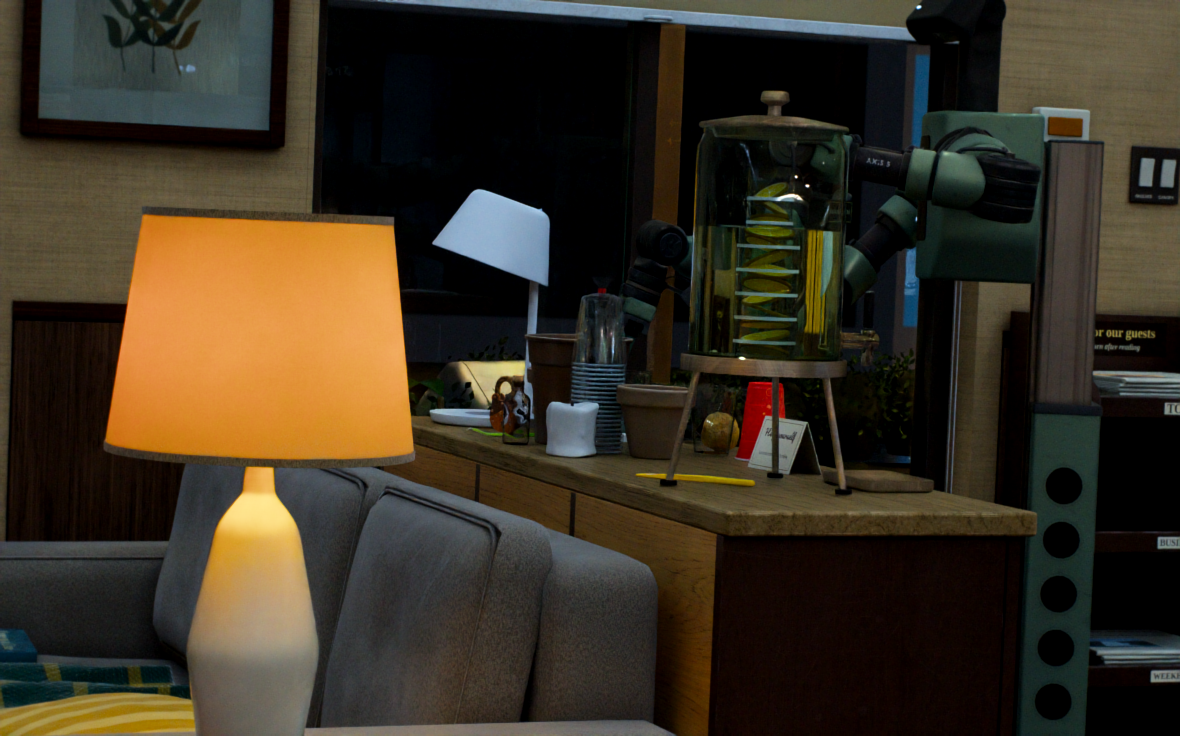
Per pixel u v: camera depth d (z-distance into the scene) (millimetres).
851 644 3263
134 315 2588
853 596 3260
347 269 2560
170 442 2528
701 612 3250
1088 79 5605
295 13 4998
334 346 2545
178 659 4466
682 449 4068
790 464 3714
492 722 3215
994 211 3938
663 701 3353
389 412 2595
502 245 4313
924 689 3302
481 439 4094
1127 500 5680
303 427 2524
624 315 4507
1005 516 3317
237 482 4258
